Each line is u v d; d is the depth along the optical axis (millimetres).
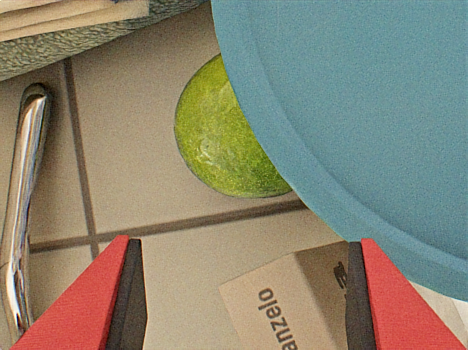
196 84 291
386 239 185
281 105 197
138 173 344
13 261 336
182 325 331
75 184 352
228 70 200
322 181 190
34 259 354
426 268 181
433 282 181
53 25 301
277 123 195
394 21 191
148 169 342
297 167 192
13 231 339
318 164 192
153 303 335
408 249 183
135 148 345
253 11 201
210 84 287
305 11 198
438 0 189
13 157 348
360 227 186
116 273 138
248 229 327
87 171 350
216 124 282
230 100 282
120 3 292
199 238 333
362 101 191
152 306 335
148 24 332
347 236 187
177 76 343
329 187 190
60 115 357
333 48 195
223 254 329
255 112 196
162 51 347
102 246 345
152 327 334
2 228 360
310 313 207
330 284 219
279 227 324
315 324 207
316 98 194
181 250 334
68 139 355
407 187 186
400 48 190
